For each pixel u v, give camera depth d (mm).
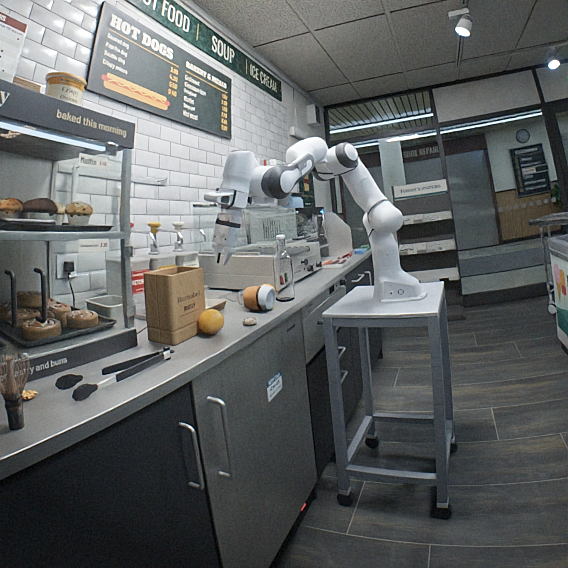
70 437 300
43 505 223
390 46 2926
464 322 2713
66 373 468
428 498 808
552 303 2388
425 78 3742
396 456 1099
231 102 2254
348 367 1498
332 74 3425
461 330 2537
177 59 1779
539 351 1795
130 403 417
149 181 1434
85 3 1236
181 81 1783
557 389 1303
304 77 3438
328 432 1099
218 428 592
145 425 434
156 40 1634
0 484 197
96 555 235
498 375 1646
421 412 1436
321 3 2235
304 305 1163
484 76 3781
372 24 2548
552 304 2372
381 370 2045
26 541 180
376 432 1314
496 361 1835
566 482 691
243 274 1320
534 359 1710
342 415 980
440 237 3415
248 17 2312
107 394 423
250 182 992
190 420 531
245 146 2354
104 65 1286
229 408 651
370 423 1200
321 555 602
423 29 2669
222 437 590
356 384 1558
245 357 777
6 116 516
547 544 483
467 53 3165
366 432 1136
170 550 333
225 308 1061
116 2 1418
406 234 3552
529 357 1758
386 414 1236
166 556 320
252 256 1331
